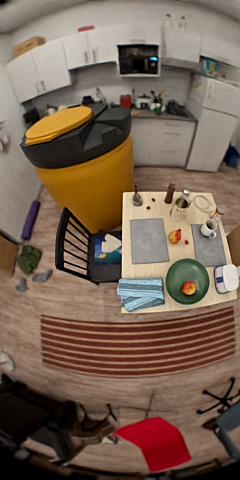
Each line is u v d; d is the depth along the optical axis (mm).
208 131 1500
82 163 892
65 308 1339
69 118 729
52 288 1441
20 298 1366
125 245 870
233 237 956
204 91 1059
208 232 804
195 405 680
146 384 917
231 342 1033
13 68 664
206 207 972
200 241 850
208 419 491
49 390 808
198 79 1055
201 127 1466
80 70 1148
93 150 821
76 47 696
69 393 825
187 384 866
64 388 856
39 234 1772
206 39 507
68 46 658
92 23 485
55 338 1166
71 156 793
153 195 1036
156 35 584
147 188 2036
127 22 515
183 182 2075
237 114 1166
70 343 1150
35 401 543
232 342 1031
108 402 793
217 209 830
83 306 1353
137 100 1456
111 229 1746
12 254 1538
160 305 701
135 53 897
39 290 1426
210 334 1125
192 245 847
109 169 1023
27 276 1502
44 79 990
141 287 722
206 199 1000
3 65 538
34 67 784
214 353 1008
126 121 848
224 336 1086
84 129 730
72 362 1041
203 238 858
